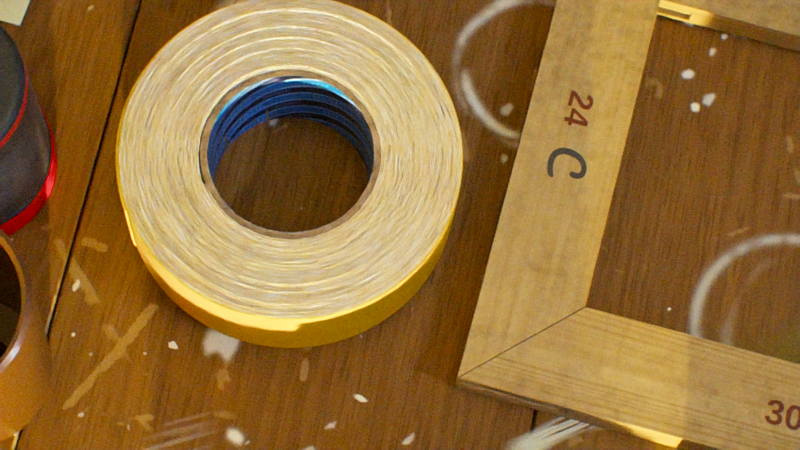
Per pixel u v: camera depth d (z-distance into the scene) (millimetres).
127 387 817
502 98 866
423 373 825
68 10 870
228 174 849
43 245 835
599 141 843
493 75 870
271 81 816
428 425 818
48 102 856
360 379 823
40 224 838
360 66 816
